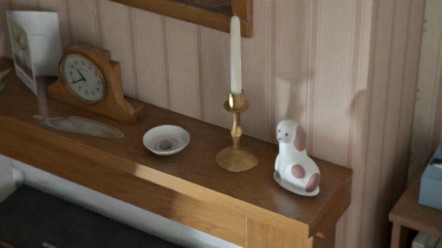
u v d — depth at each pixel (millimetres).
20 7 2243
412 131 2196
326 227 1899
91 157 2056
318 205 1855
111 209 2423
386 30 1839
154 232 2377
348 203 1980
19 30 2159
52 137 2093
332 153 1956
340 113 1894
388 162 2096
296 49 1873
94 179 2245
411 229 2094
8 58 2357
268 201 1870
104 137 2065
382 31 1820
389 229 2256
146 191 2166
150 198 2171
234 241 2091
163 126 2052
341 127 1910
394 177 2171
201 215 2106
